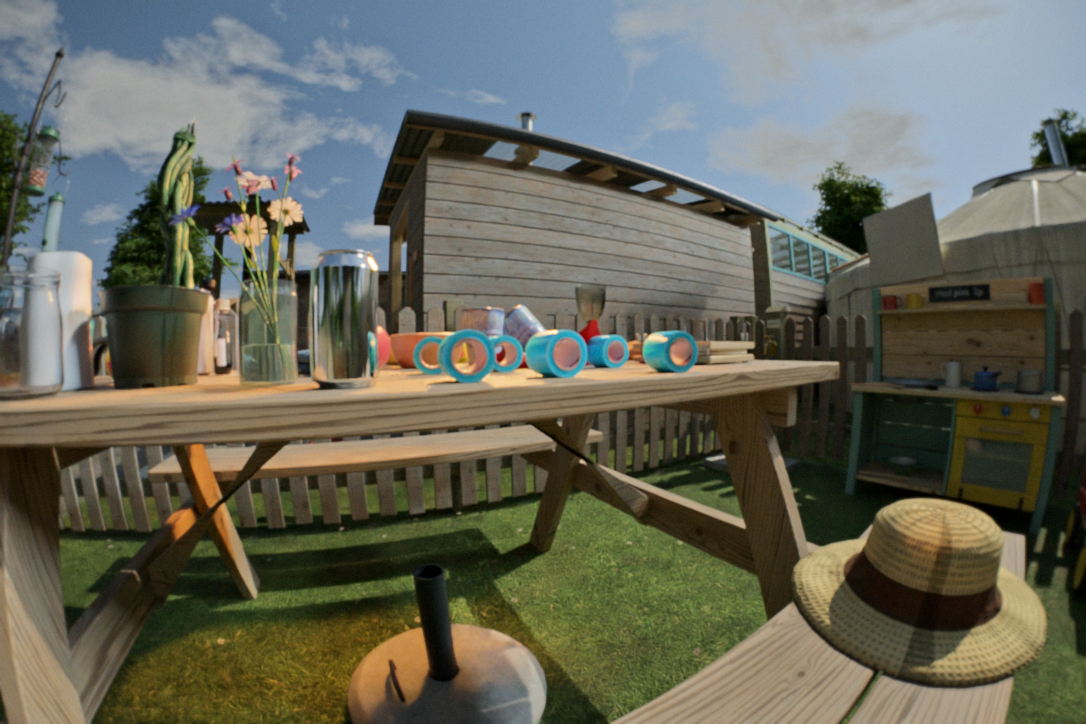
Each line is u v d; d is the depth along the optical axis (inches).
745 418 24.74
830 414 142.29
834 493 63.37
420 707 22.59
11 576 5.22
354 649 30.88
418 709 22.37
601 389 15.28
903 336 61.77
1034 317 36.29
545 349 16.45
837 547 17.87
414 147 102.49
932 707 6.16
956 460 43.30
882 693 7.78
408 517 65.31
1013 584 8.96
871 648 9.82
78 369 10.98
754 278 178.56
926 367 57.35
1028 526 30.80
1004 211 70.06
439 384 14.53
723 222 142.15
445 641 25.62
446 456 46.21
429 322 63.18
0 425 5.30
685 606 38.23
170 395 10.23
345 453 44.55
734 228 145.61
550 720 23.87
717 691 10.36
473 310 31.72
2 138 180.91
